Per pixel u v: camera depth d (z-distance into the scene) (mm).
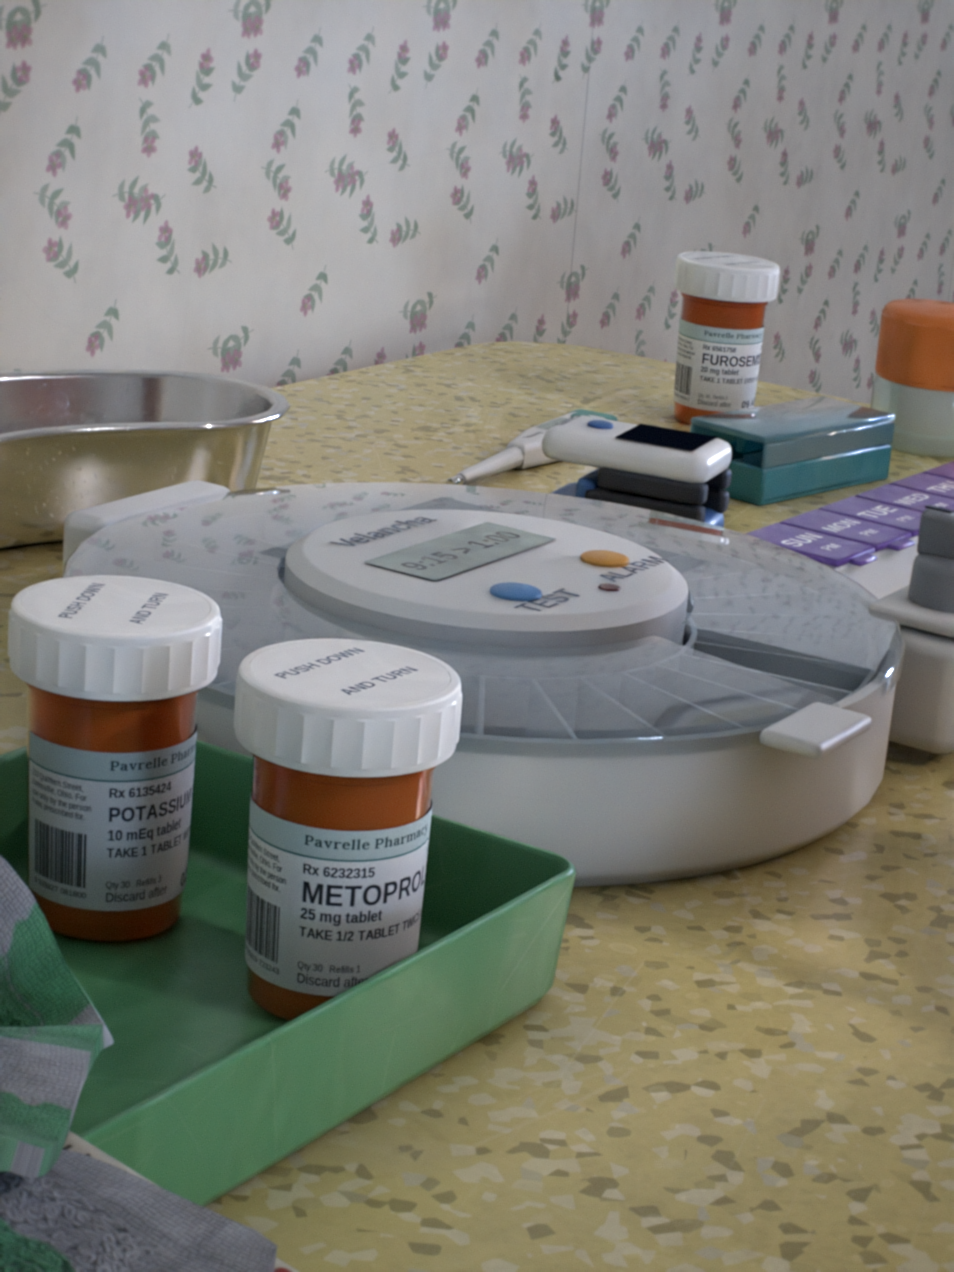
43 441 789
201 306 1051
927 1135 481
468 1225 437
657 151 1345
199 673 513
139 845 519
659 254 1373
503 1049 503
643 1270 427
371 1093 470
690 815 585
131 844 518
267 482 912
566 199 1278
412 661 499
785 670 655
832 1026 524
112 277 999
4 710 665
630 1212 446
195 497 731
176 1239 303
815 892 592
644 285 1367
